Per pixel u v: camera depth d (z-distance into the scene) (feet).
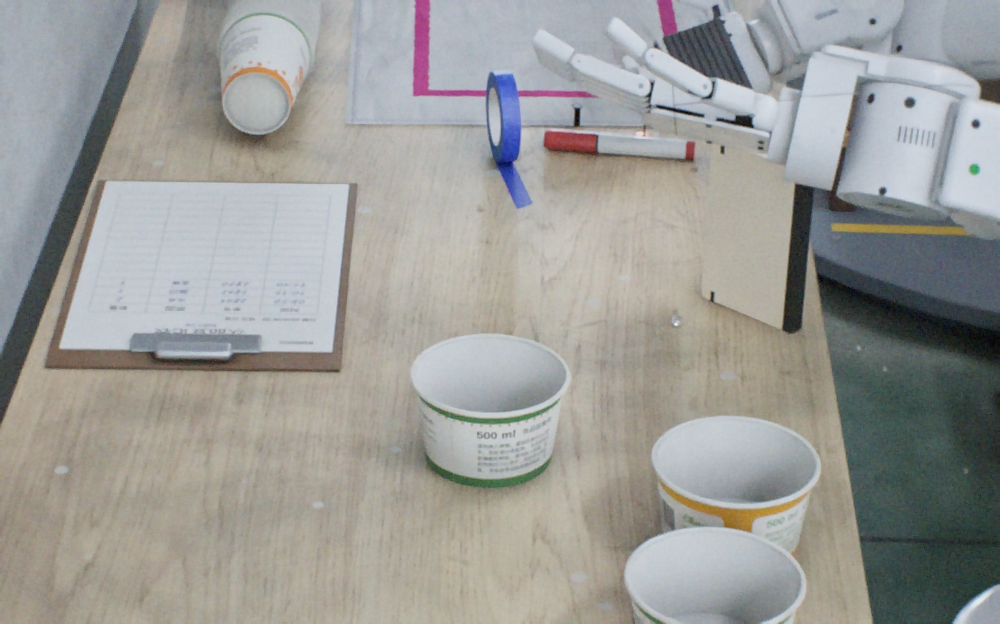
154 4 9.431
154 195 7.382
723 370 6.601
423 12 8.599
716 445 5.999
